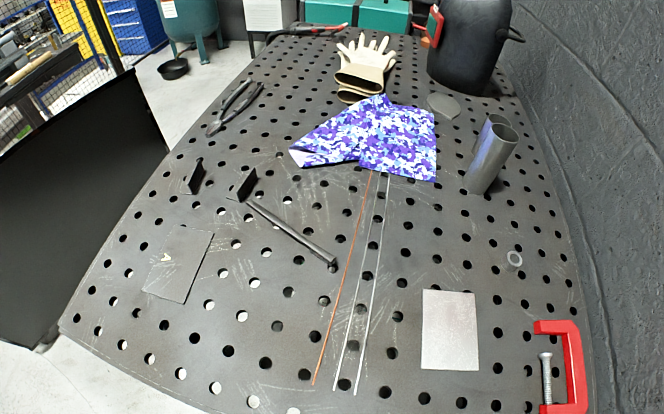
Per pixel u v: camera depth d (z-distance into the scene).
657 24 0.257
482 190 0.471
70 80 0.849
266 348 0.325
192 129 0.577
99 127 0.864
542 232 0.433
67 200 0.867
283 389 0.295
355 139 0.537
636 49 0.310
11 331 0.783
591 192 0.429
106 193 1.015
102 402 0.892
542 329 0.316
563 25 0.534
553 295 0.362
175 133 1.955
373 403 0.287
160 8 2.158
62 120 0.729
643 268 0.280
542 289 0.369
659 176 0.272
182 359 0.308
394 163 0.515
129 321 0.330
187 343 0.321
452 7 0.565
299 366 0.313
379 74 0.625
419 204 0.465
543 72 0.641
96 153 0.900
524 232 0.433
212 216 0.442
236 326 0.340
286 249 0.410
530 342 0.321
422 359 0.315
